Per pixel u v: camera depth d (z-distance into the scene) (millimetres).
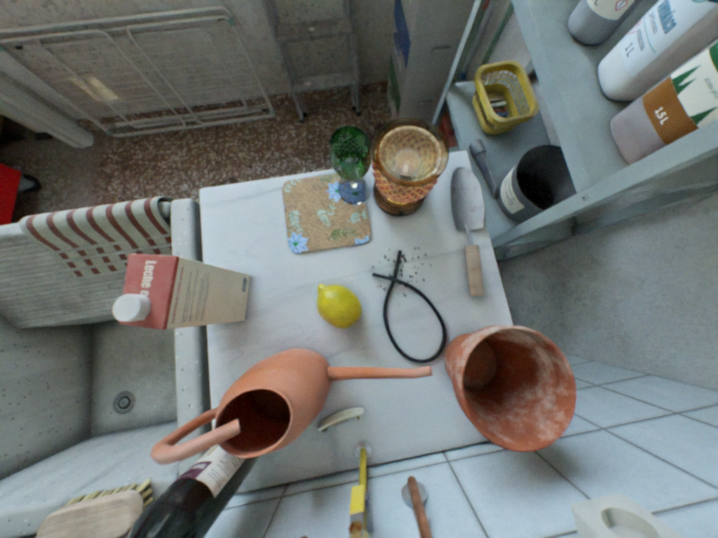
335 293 405
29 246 496
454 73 714
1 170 1220
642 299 575
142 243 521
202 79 1310
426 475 383
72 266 526
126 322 277
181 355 445
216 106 1468
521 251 927
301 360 366
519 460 380
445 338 454
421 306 470
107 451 562
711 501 270
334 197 502
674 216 493
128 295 267
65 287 546
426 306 470
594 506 244
